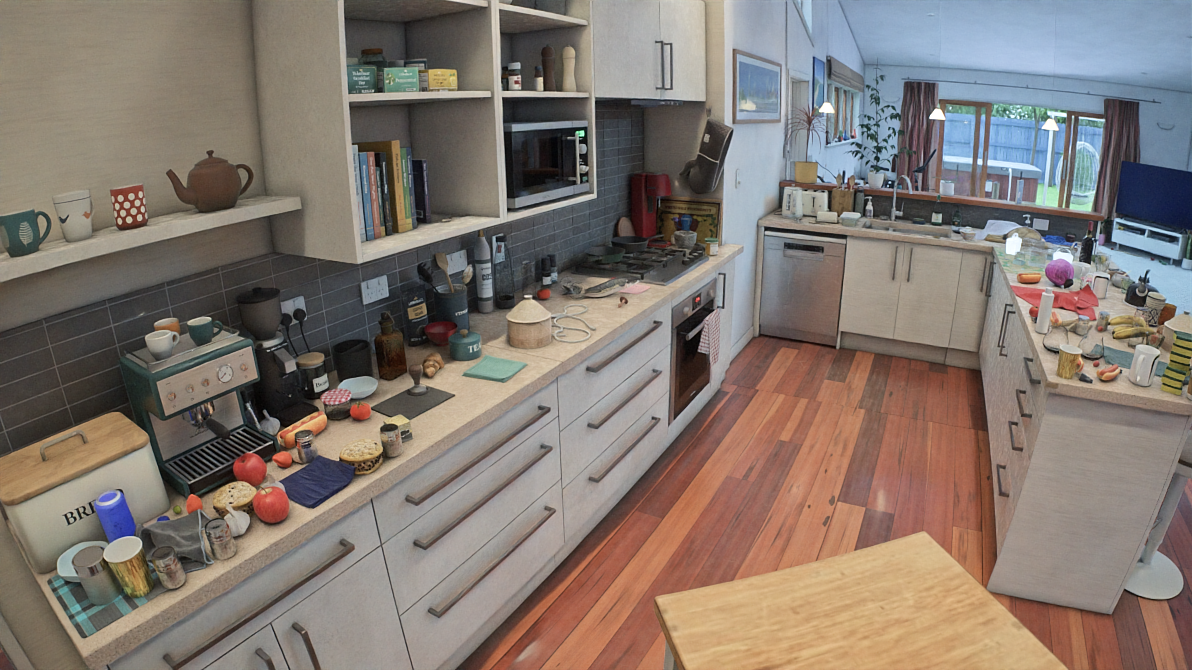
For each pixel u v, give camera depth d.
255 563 1.076
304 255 1.612
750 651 0.957
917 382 3.759
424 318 2.152
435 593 1.615
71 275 1.190
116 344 1.304
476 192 1.984
